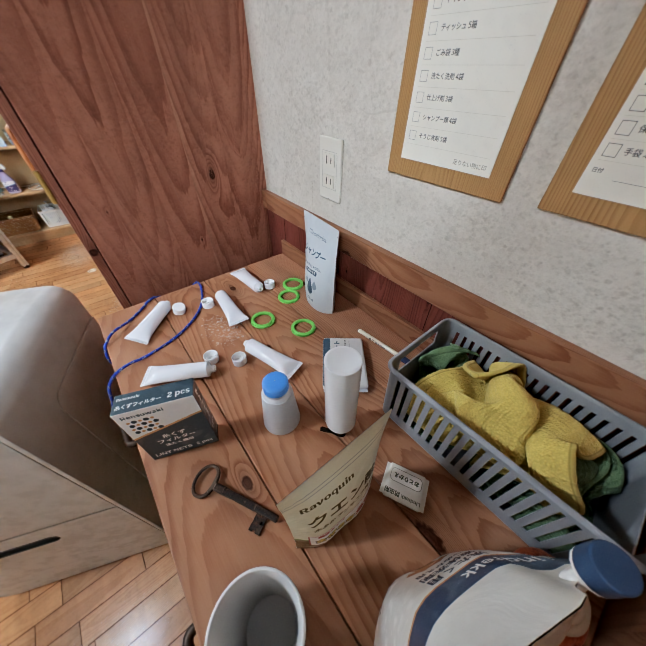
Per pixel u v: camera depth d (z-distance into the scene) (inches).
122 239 26.49
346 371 12.40
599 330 13.62
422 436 16.35
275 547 13.56
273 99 25.15
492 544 13.73
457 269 18.14
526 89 11.84
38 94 18.94
